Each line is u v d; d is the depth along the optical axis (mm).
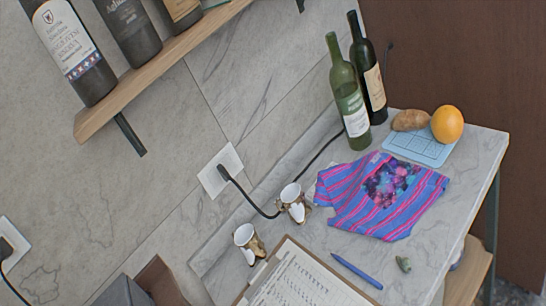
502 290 1185
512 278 1087
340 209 733
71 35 454
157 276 723
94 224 628
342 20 964
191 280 803
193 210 769
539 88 666
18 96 501
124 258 682
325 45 939
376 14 954
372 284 568
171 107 687
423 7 812
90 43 483
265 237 796
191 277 801
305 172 902
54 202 571
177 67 679
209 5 638
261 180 872
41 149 541
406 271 553
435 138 745
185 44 516
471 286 813
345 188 774
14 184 519
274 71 841
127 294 545
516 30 643
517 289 1152
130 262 692
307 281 641
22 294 553
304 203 757
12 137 505
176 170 722
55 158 560
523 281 1043
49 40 442
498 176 706
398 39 941
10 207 520
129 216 673
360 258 625
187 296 804
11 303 539
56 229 581
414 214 631
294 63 878
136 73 510
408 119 769
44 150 545
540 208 831
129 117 636
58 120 552
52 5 428
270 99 850
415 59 932
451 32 786
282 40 838
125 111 628
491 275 894
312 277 642
